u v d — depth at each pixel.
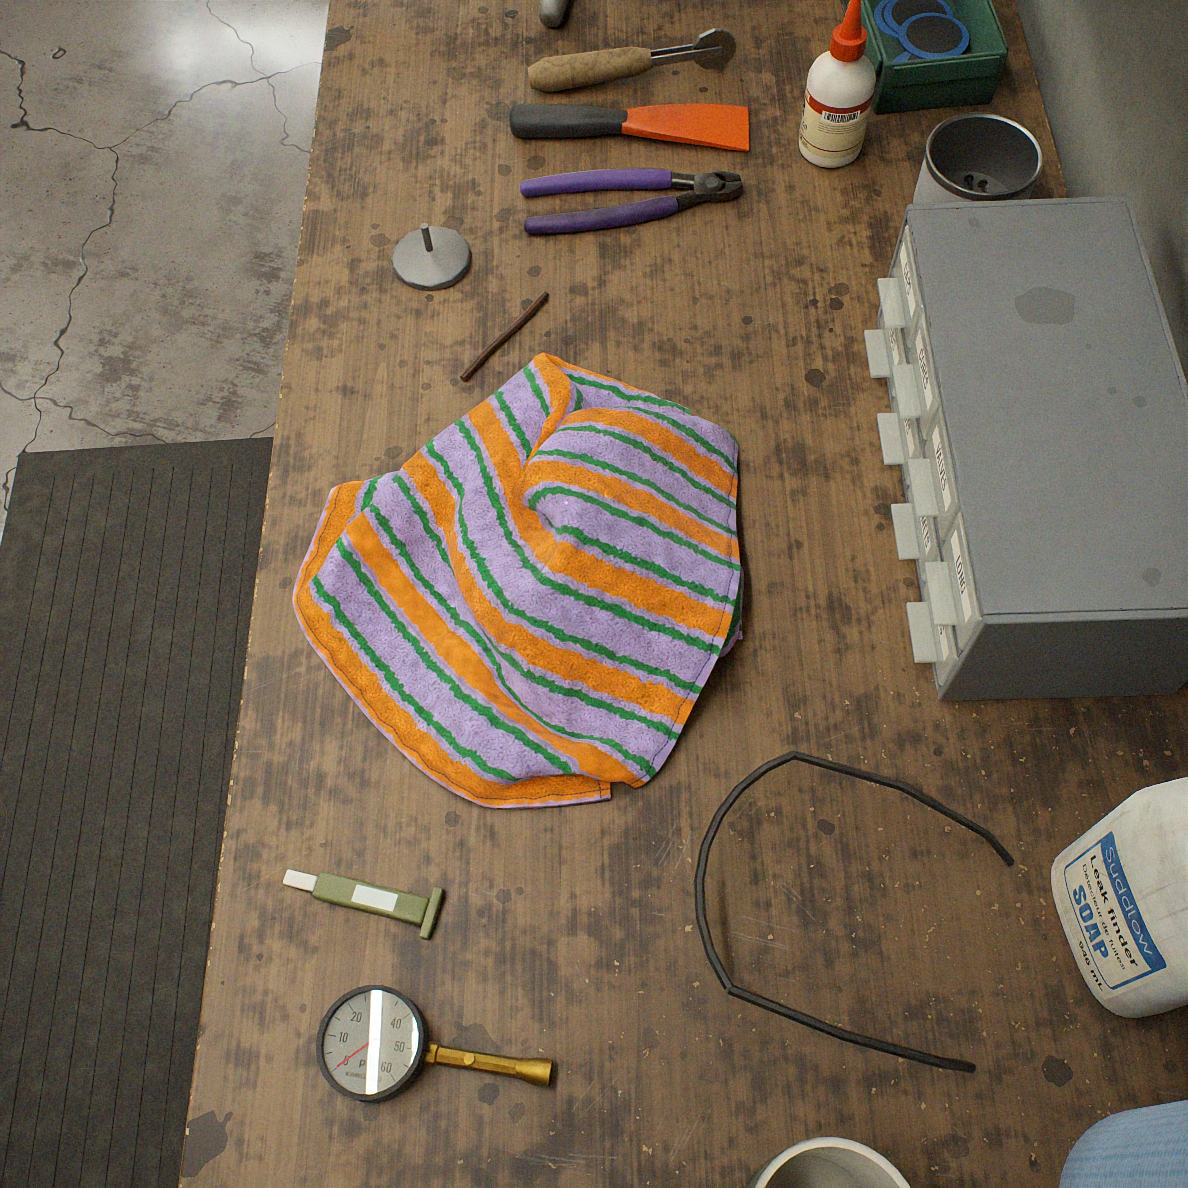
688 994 0.675
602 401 0.844
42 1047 1.501
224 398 1.974
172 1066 1.487
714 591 0.745
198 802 1.643
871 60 0.966
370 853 0.720
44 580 1.815
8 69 2.368
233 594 1.789
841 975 0.677
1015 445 0.699
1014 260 0.764
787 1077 0.654
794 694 0.757
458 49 1.047
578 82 1.003
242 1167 0.643
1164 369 0.720
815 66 0.906
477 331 0.901
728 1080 0.654
